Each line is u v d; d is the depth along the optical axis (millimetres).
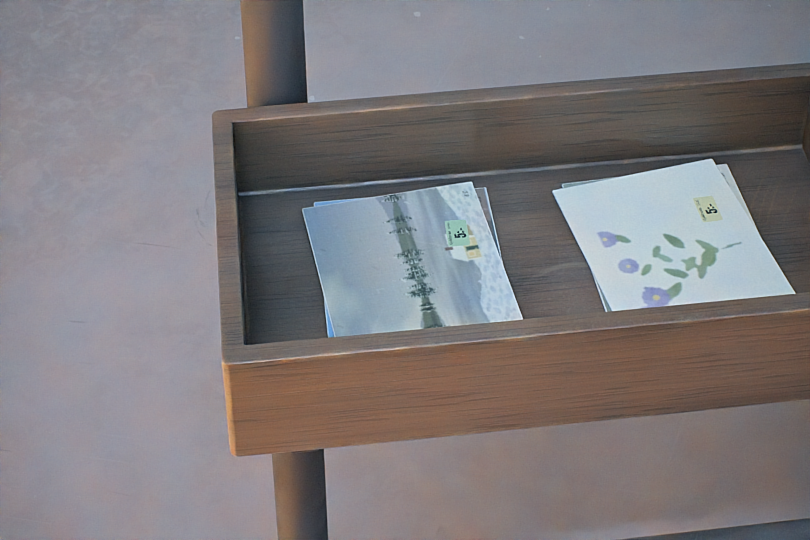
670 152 1075
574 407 923
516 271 1001
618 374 913
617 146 1067
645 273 996
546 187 1056
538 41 2476
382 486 1872
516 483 1874
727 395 932
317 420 906
